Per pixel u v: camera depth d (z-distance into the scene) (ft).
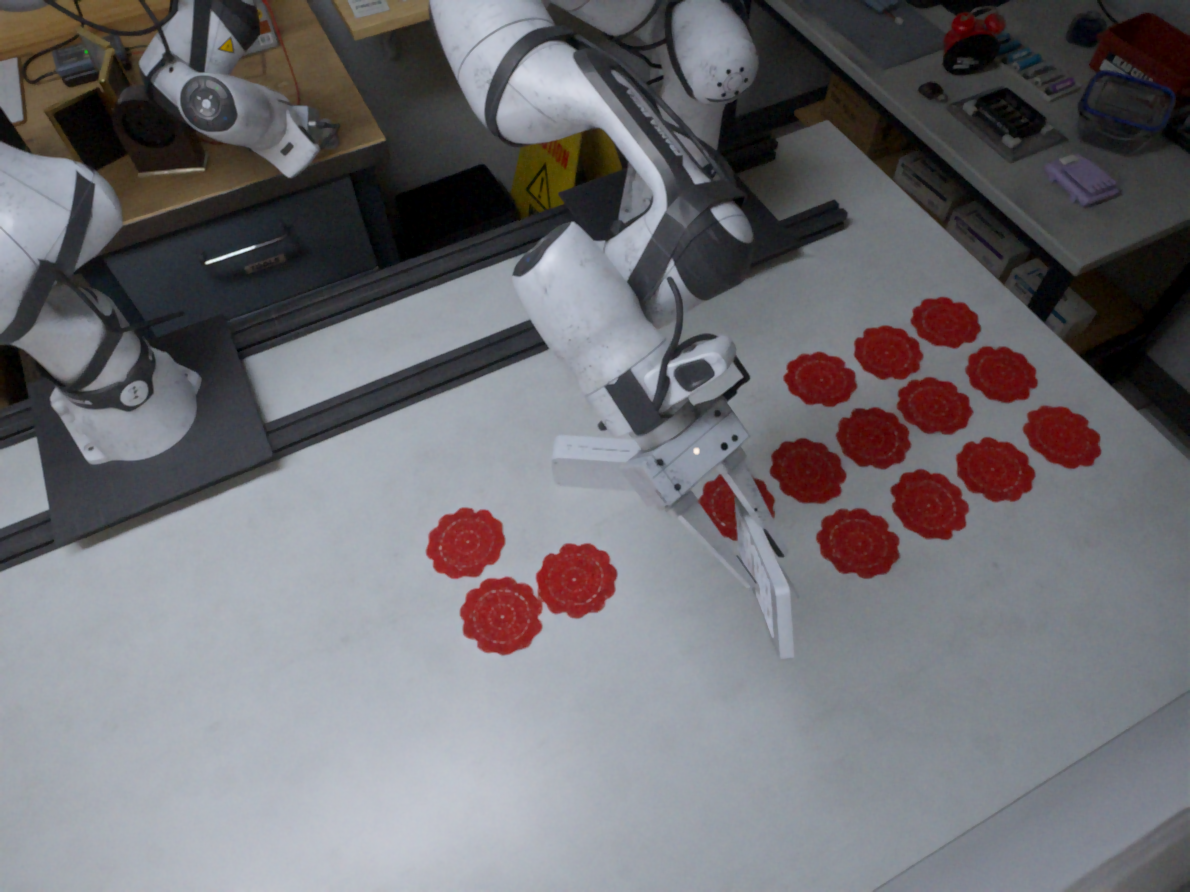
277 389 4.284
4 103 5.182
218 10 3.594
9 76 5.334
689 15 3.556
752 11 8.115
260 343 4.381
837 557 3.704
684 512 2.465
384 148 4.977
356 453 4.063
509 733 3.334
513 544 3.782
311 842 3.134
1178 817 0.614
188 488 3.801
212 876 3.079
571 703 3.392
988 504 3.839
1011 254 6.920
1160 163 5.356
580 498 3.902
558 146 7.221
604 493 3.914
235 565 3.755
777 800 3.178
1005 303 4.490
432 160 7.742
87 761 3.309
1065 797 2.167
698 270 2.391
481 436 4.101
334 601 3.652
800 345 4.365
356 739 3.334
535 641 3.536
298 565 3.749
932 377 4.222
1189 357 6.878
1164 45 5.789
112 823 3.184
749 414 4.137
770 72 8.824
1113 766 2.207
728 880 3.036
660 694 3.404
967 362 4.281
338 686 3.450
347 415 4.041
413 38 6.777
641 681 3.435
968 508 3.821
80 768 3.296
